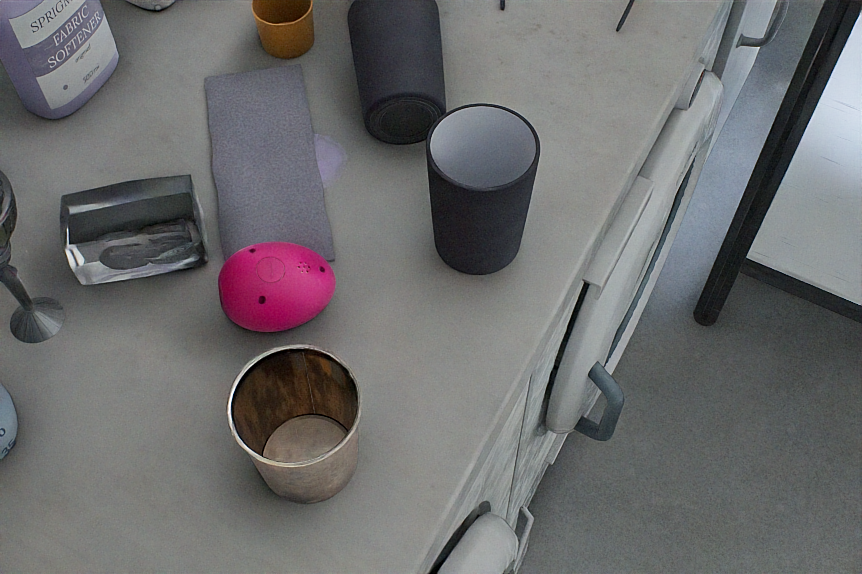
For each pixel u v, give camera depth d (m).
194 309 0.697
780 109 1.291
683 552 1.525
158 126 0.787
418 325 0.689
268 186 0.745
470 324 0.689
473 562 0.882
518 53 0.826
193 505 0.621
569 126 0.784
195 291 0.705
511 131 0.664
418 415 0.653
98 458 0.638
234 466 0.635
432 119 0.749
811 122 1.675
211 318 0.693
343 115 0.791
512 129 0.662
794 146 1.326
